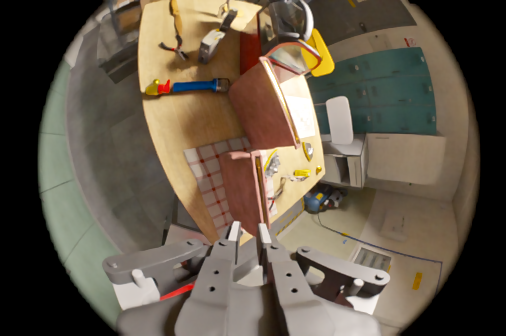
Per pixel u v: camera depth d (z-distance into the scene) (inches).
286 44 7.86
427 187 25.69
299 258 2.22
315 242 50.43
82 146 11.57
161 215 31.52
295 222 67.92
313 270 36.97
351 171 39.22
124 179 23.93
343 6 21.18
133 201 25.72
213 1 8.52
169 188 33.29
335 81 45.14
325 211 67.04
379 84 29.02
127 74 18.60
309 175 22.42
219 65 12.28
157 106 9.31
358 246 36.78
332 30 38.69
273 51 9.02
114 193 21.29
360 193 65.91
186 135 11.52
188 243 2.13
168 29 7.13
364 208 53.95
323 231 54.56
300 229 62.08
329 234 51.15
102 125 17.01
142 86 7.80
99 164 17.44
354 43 34.93
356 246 37.39
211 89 11.60
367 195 61.02
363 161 35.34
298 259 2.24
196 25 9.03
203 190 12.95
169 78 9.40
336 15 29.19
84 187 12.23
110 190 20.30
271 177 18.18
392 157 36.11
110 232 17.96
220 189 14.10
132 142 25.14
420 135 20.72
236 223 3.92
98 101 13.84
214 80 10.84
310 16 5.65
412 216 27.44
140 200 27.31
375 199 54.49
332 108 33.63
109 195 19.90
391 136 33.91
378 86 29.85
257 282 38.91
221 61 12.31
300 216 71.04
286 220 65.30
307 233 57.67
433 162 16.33
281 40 7.71
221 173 13.08
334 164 43.94
